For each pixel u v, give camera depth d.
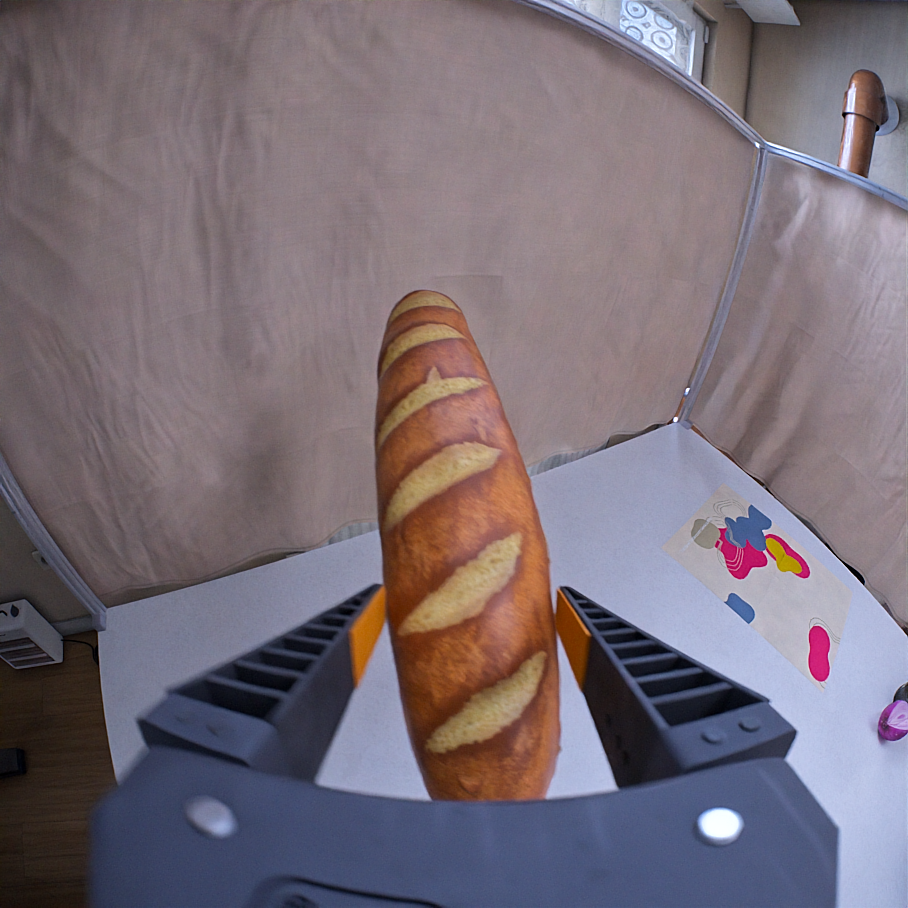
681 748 0.051
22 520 0.269
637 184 0.488
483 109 0.333
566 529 0.650
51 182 0.161
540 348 0.580
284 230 0.319
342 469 0.543
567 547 0.620
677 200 0.542
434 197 0.379
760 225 0.624
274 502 0.498
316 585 0.524
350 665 0.111
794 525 0.689
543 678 0.134
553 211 0.447
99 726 0.735
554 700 0.134
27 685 0.699
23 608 0.721
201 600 0.470
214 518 0.461
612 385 0.735
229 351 0.365
